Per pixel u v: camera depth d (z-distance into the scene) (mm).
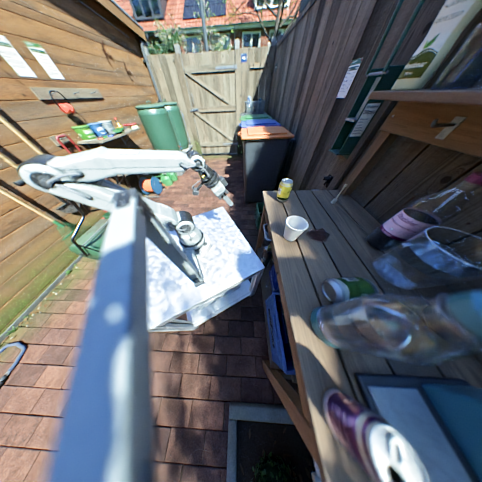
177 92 2750
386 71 463
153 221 219
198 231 612
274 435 658
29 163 241
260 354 879
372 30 602
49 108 1223
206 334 964
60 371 861
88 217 1537
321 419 227
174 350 910
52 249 1244
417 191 448
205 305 934
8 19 1006
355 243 477
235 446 632
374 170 592
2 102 981
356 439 163
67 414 57
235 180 2632
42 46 1179
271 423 683
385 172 547
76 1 1422
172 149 2551
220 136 3380
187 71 2522
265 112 2679
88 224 1538
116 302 88
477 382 248
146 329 93
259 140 1317
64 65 1326
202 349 908
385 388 234
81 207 1470
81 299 1168
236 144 3515
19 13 1056
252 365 845
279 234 521
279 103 2047
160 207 458
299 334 307
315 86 1060
